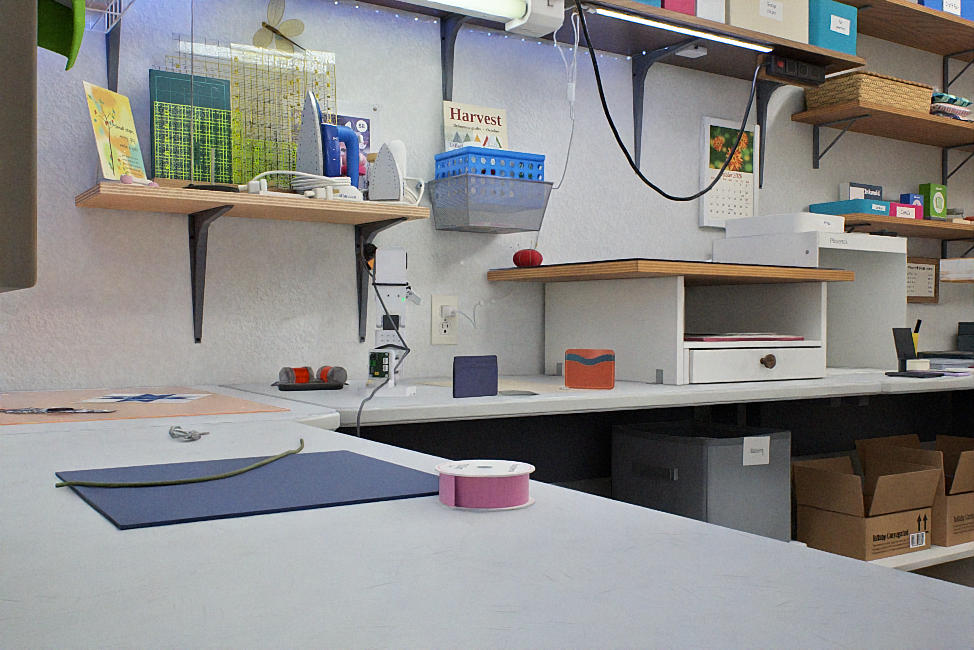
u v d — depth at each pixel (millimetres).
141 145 1818
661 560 521
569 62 2373
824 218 2409
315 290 2013
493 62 2251
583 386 1810
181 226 1860
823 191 2907
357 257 1925
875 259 2573
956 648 383
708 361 1973
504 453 2188
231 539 565
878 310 2565
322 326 2022
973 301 3354
